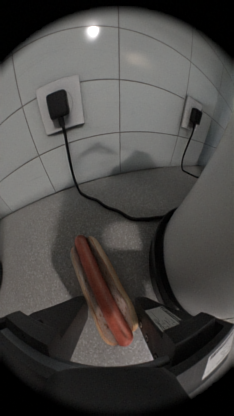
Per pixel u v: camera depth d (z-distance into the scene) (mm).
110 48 54
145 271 123
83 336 72
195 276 51
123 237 154
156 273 102
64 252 138
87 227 165
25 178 159
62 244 146
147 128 187
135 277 119
